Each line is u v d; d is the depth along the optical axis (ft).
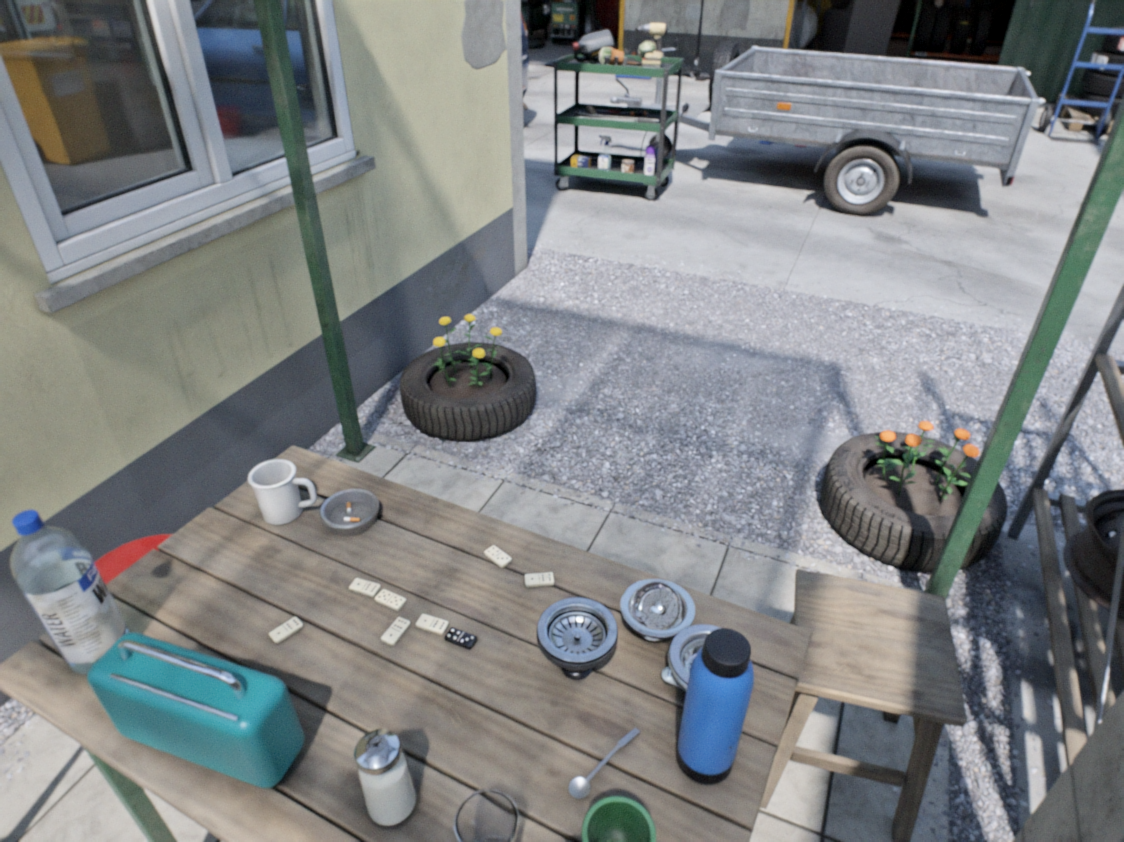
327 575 4.095
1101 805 3.185
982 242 14.864
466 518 4.489
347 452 8.993
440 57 9.687
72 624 3.339
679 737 3.110
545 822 2.981
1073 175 18.865
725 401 10.006
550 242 14.777
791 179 18.348
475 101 10.735
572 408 9.868
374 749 2.769
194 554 4.225
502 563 4.138
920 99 14.902
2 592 5.875
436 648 3.689
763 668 3.593
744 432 9.355
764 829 5.291
